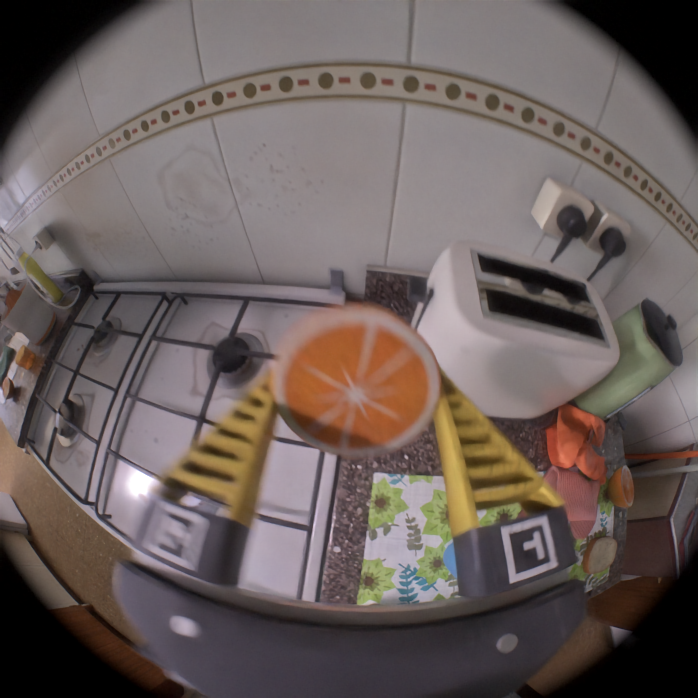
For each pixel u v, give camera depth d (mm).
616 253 203
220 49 129
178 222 369
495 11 66
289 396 100
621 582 335
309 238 392
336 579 231
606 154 152
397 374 95
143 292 495
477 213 303
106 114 155
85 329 486
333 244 398
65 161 192
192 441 322
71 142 166
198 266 472
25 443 269
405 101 192
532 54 96
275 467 348
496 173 244
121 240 401
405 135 230
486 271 268
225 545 52
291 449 364
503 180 249
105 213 330
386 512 278
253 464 78
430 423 342
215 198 328
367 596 216
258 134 240
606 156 154
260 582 250
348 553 251
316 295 472
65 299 501
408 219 337
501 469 70
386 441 106
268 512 311
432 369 94
